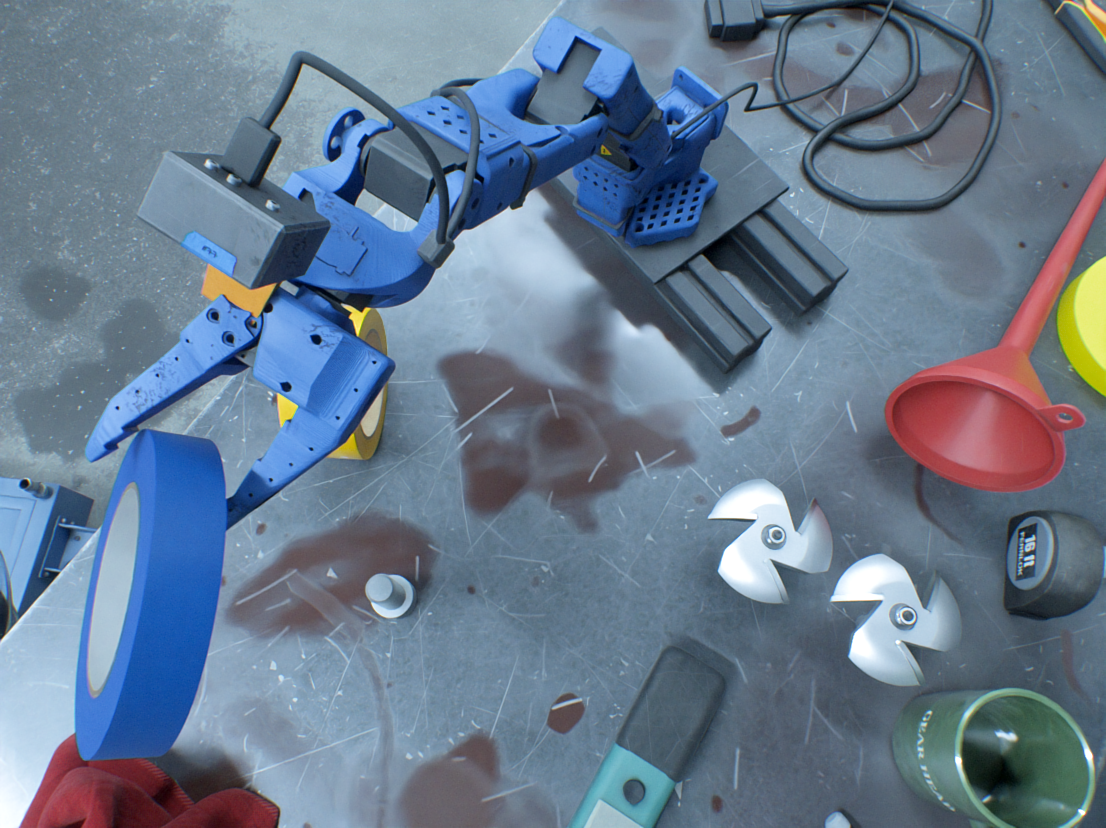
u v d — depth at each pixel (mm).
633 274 672
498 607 584
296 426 305
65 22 1882
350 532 601
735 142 664
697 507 610
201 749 551
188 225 236
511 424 631
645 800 513
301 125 1789
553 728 557
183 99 1811
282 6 1902
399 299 318
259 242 235
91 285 1653
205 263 1672
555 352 651
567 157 386
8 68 1836
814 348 654
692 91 592
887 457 624
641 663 572
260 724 556
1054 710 474
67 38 1866
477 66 1847
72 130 1781
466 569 593
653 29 763
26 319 1627
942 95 739
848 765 550
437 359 649
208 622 268
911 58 746
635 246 628
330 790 543
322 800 541
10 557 1286
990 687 568
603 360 649
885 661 511
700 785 546
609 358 649
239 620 579
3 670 567
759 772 549
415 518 605
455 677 568
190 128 1784
